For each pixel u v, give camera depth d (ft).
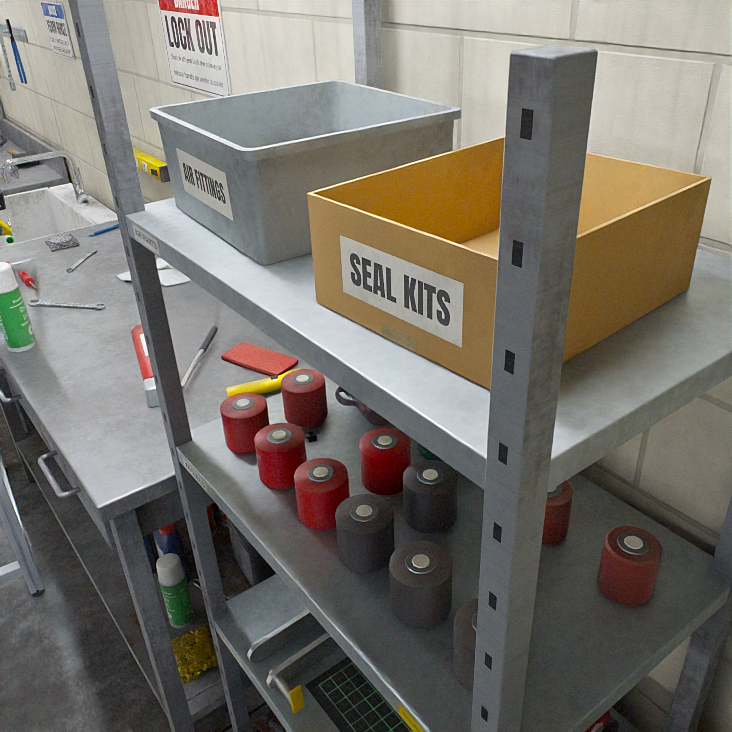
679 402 2.057
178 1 5.775
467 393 2.002
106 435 4.818
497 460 1.711
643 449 3.483
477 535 3.440
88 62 3.086
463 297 1.948
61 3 8.047
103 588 6.675
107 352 5.798
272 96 3.570
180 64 6.137
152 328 3.747
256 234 2.770
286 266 2.822
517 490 1.689
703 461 3.227
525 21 3.197
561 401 1.951
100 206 9.248
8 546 8.115
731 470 3.126
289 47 4.752
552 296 1.461
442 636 2.956
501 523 1.785
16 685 6.583
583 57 1.240
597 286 2.075
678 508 3.433
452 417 1.907
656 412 1.991
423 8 3.666
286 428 3.810
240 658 4.634
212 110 3.429
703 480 3.262
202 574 4.665
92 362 5.668
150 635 4.953
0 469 8.586
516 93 1.296
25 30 9.611
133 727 6.186
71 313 6.438
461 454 1.835
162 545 6.377
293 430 3.792
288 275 2.747
